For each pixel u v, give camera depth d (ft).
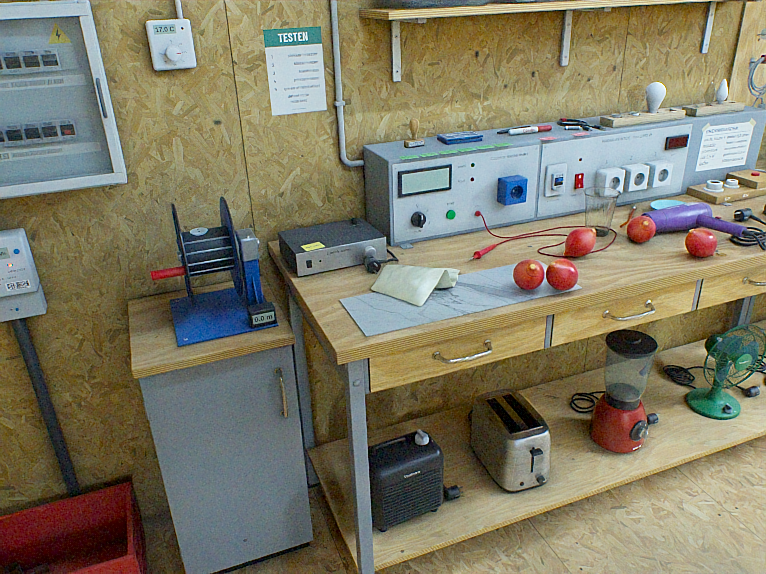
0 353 5.439
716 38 6.861
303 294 4.856
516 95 6.253
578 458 6.481
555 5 5.271
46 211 5.120
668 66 6.779
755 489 6.762
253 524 5.654
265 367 5.045
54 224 5.182
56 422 5.750
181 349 4.817
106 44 4.804
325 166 5.828
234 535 5.625
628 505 6.621
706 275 5.093
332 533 6.419
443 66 5.855
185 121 5.230
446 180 5.548
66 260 5.329
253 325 5.021
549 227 5.960
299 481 5.648
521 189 5.748
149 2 4.796
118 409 6.051
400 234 5.623
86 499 6.022
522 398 6.397
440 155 5.460
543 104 6.406
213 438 5.136
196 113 5.236
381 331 4.285
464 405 7.697
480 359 4.726
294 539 5.909
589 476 6.244
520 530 6.372
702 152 6.546
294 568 6.051
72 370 5.732
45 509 5.906
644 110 6.828
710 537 6.213
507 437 5.868
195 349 4.810
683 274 4.989
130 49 4.876
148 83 5.016
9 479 5.933
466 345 4.621
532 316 4.583
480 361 4.734
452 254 5.458
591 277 4.953
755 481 6.867
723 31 6.858
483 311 4.511
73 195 5.146
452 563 6.041
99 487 6.316
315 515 6.644
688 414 7.060
